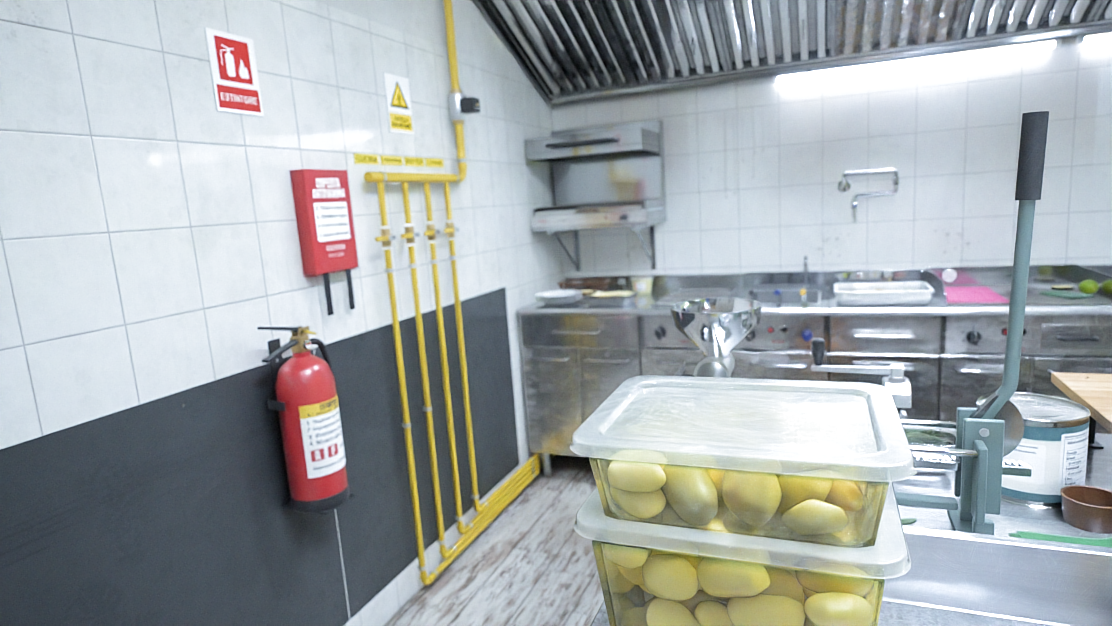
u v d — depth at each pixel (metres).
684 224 3.524
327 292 1.955
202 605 1.614
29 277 1.263
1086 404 1.174
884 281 2.924
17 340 1.244
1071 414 1.084
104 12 1.394
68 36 1.328
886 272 3.055
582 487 3.269
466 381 2.697
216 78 1.647
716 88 3.340
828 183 3.228
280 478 1.846
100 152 1.387
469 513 2.831
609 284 3.707
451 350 2.692
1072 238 2.904
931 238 3.106
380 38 2.261
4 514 1.224
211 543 1.638
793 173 3.278
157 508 1.505
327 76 2.020
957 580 0.838
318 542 1.985
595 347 3.137
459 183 2.752
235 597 1.705
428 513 2.537
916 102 3.030
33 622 1.269
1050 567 0.796
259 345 1.778
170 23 1.535
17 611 1.244
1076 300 2.499
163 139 1.519
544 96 3.587
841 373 2.719
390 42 2.314
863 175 3.165
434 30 2.575
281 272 1.849
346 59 2.101
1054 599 0.800
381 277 2.267
